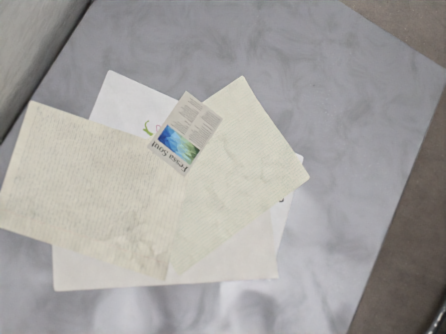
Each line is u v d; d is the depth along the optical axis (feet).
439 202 9.969
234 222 6.166
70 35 7.011
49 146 6.085
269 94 6.601
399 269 9.569
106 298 5.796
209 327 5.872
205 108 6.439
